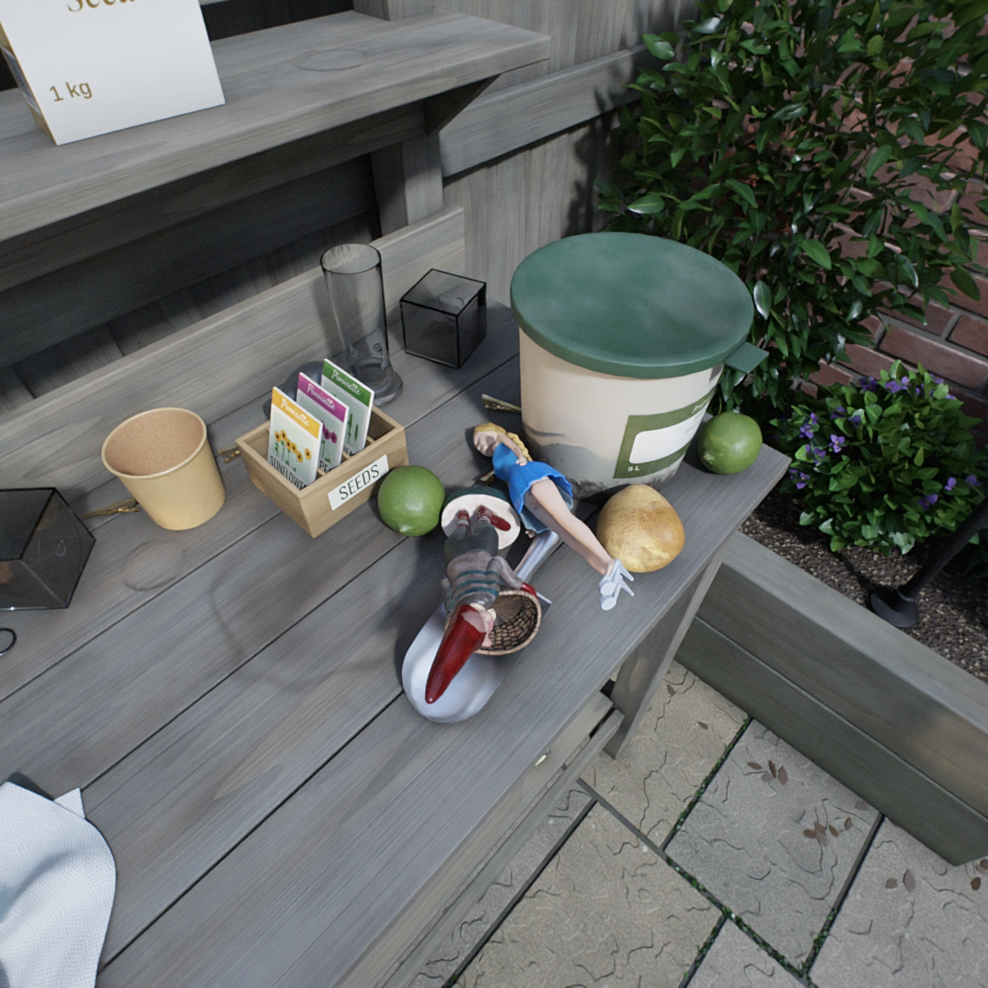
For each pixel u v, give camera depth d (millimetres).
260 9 618
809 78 838
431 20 622
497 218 1059
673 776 1287
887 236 1190
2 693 492
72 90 393
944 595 1173
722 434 623
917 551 1240
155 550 585
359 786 454
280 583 565
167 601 550
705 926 1116
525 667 517
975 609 1161
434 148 742
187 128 426
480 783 458
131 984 375
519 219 1094
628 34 1049
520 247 1138
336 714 489
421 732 481
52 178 373
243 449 590
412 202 762
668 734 1343
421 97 523
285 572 572
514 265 1156
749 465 637
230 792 449
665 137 950
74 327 626
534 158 1049
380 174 761
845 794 1267
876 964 1080
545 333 497
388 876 417
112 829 431
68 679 501
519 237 1121
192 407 665
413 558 585
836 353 1071
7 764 457
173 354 617
